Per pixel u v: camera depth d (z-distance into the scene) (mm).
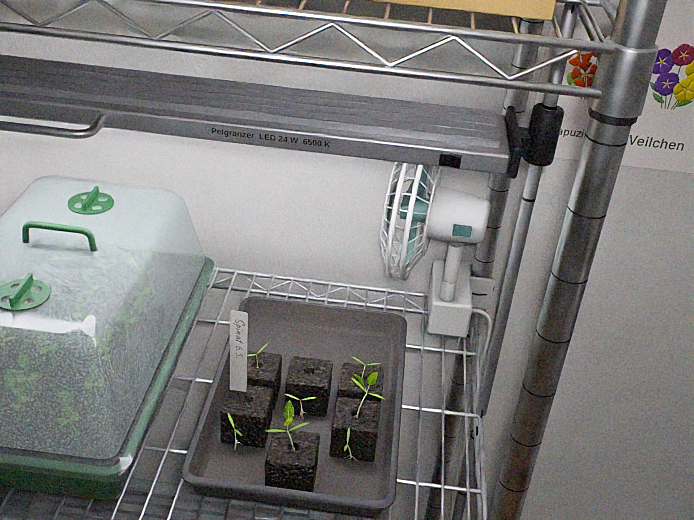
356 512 775
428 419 1254
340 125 714
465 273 1050
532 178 752
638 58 469
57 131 685
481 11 501
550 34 930
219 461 822
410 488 1337
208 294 1170
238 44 972
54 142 1065
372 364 870
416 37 947
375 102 767
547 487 1306
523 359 1177
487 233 1018
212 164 1060
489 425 1249
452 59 957
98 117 711
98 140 1057
